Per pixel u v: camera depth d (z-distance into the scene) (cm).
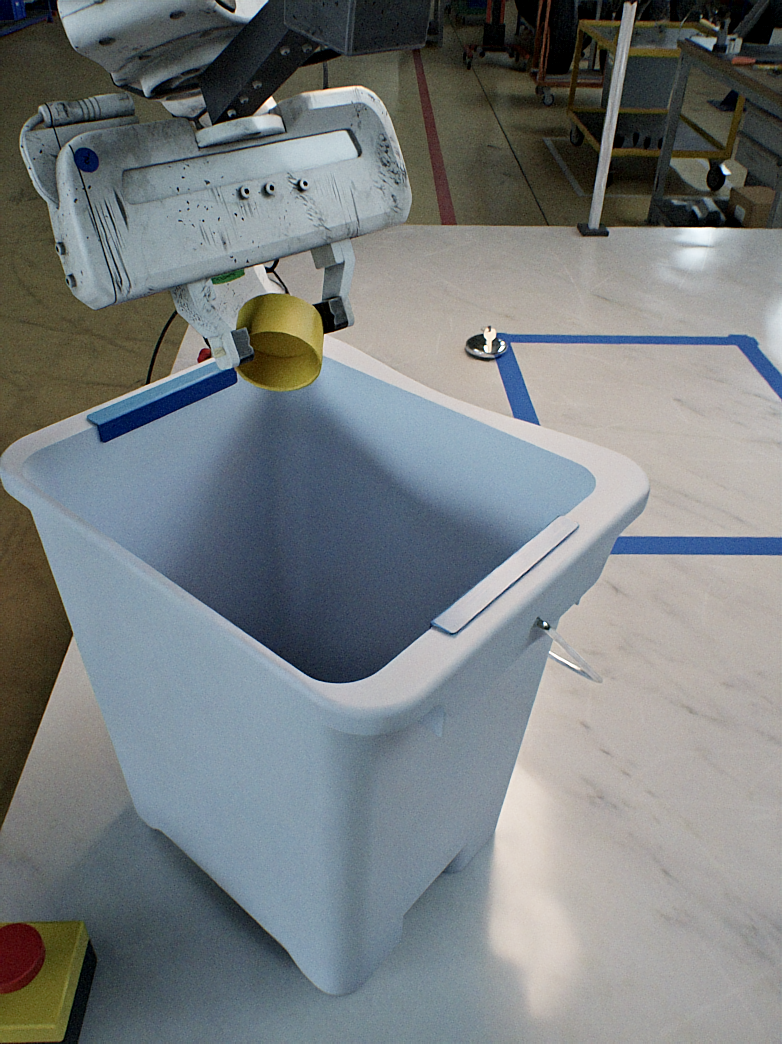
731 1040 58.0
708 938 63.6
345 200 46.6
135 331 350.4
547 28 698.4
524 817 71.5
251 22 36.8
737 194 435.1
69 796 72.3
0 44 933.3
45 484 54.3
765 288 168.4
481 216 481.7
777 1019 59.1
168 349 337.7
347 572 72.6
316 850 47.6
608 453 54.2
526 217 481.9
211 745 50.6
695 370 139.0
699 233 194.7
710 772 75.6
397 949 62.5
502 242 187.1
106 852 68.2
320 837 46.5
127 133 39.3
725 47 384.4
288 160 44.6
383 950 60.2
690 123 584.8
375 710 37.1
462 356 141.4
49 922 58.1
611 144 181.5
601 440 120.7
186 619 42.8
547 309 157.8
